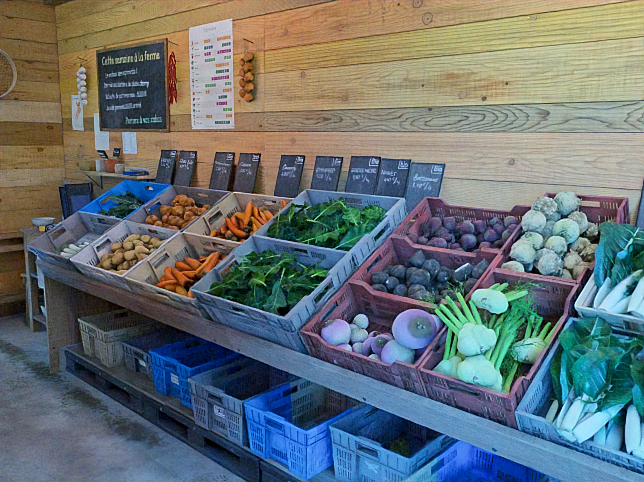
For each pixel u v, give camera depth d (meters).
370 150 3.042
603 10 2.215
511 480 2.538
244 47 3.607
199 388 2.915
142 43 4.334
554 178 2.415
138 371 3.663
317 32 3.191
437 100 2.741
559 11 2.324
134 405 3.470
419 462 2.321
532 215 2.159
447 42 2.671
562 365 1.642
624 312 1.750
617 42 2.196
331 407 3.205
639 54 2.151
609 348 1.637
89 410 3.499
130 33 4.463
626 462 1.471
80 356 3.919
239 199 3.376
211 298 2.411
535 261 2.098
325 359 2.163
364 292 2.267
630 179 2.222
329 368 2.118
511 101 2.500
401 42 2.837
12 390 3.759
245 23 3.576
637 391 1.511
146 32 4.314
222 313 2.471
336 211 2.674
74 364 3.986
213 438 2.935
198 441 3.042
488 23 2.528
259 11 3.481
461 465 2.544
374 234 2.417
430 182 2.785
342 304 2.285
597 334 1.734
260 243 2.701
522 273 2.002
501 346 1.763
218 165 3.874
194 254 3.205
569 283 1.889
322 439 2.531
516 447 1.665
